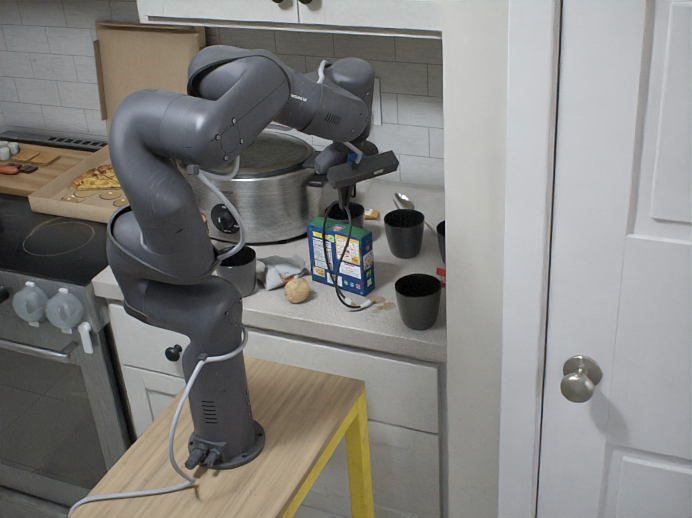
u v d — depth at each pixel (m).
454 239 1.489
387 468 1.877
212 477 1.435
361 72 1.501
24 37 2.493
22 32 2.487
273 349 1.831
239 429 1.442
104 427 2.130
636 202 1.349
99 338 1.993
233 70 1.208
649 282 1.390
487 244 1.469
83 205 2.159
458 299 1.542
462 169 1.423
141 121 1.176
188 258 1.258
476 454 1.691
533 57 1.278
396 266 1.899
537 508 1.696
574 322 1.475
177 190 1.207
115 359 2.066
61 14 2.406
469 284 1.519
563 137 1.334
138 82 2.371
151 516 1.369
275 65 1.213
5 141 2.535
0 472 2.406
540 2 1.238
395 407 1.778
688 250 1.340
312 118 1.374
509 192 1.392
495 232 1.453
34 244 2.088
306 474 1.439
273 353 1.837
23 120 2.642
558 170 1.361
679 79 1.233
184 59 2.292
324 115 1.377
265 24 1.846
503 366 1.552
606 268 1.407
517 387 1.561
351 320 1.735
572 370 1.510
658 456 1.548
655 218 1.342
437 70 2.068
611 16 1.225
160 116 1.161
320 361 1.797
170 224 1.214
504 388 1.573
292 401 1.589
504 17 1.283
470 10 1.298
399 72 2.107
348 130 1.436
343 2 1.735
